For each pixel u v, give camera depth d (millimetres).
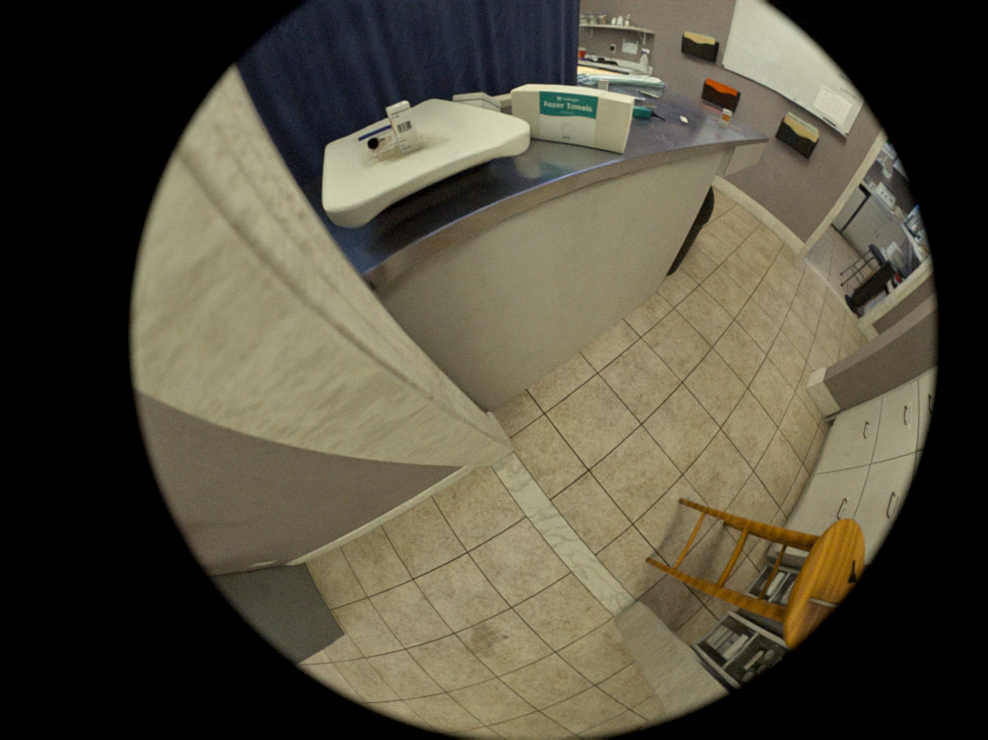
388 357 178
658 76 1659
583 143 424
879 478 316
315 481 282
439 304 431
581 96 340
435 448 379
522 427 1068
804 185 1217
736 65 999
